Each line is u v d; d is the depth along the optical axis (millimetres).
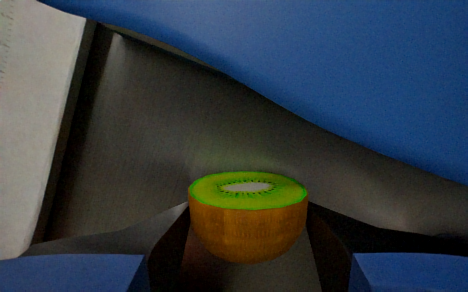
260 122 151
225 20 75
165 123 150
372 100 80
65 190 153
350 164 156
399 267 66
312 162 156
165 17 75
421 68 78
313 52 77
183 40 76
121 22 74
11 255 155
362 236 84
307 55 77
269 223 103
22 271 69
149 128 150
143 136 150
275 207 103
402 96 80
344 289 77
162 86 147
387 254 70
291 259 164
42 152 147
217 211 103
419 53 77
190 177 155
